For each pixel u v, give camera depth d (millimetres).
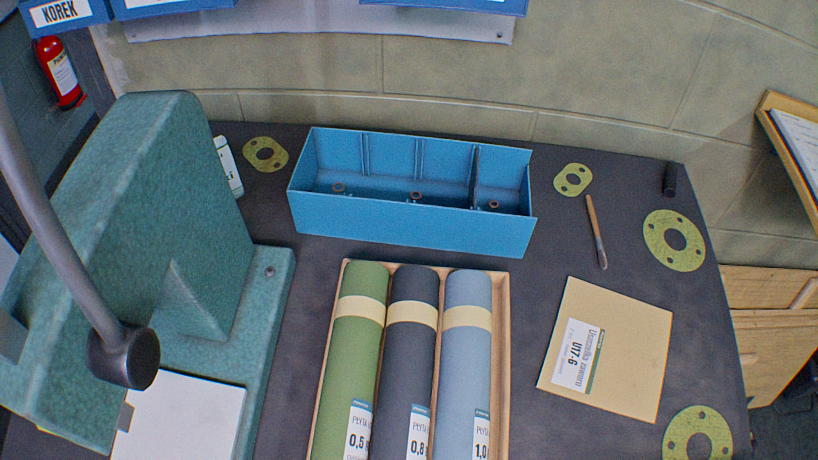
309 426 467
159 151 320
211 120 801
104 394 254
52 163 1835
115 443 393
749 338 1018
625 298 558
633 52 600
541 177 693
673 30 554
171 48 673
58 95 1691
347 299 503
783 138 559
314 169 667
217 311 454
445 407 435
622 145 747
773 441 1195
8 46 1362
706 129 682
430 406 478
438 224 569
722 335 521
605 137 739
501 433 445
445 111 742
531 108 715
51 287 226
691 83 618
